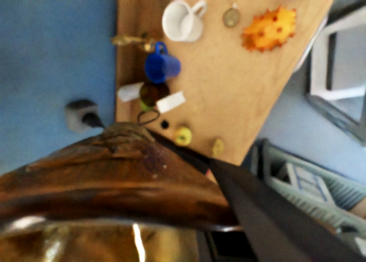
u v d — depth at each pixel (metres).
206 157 0.600
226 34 0.430
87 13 0.382
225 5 0.407
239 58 0.440
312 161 1.283
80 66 0.418
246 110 0.487
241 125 0.512
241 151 0.547
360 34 0.753
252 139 0.515
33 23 0.306
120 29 0.467
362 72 0.799
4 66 0.295
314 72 0.956
